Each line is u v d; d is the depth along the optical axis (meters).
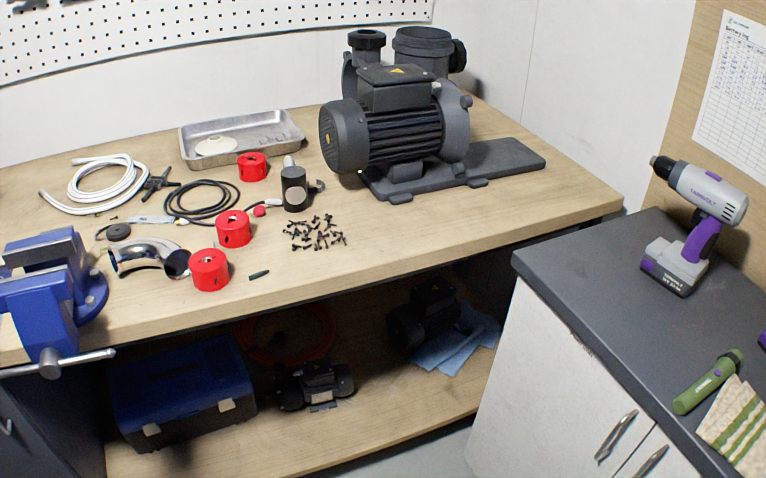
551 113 1.349
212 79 1.276
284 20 1.249
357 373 1.489
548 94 1.341
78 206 0.954
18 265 0.596
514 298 0.963
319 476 1.376
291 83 1.384
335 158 0.946
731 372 0.594
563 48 1.237
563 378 0.852
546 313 0.873
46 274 0.554
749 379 0.613
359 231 0.921
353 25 1.363
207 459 1.194
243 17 1.197
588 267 0.852
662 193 1.026
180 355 1.279
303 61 1.362
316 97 1.442
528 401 0.975
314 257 0.853
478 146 1.195
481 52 1.591
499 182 1.096
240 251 0.857
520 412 1.011
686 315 0.744
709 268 0.853
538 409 0.944
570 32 1.196
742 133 0.789
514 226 0.953
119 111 1.202
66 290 0.555
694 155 0.919
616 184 1.175
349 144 0.904
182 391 1.179
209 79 1.272
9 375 0.516
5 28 0.911
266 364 1.487
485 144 1.207
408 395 1.425
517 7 1.364
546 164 1.183
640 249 0.902
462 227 0.944
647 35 0.968
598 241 0.920
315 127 1.304
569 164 1.191
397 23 1.415
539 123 1.408
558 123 1.332
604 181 1.213
